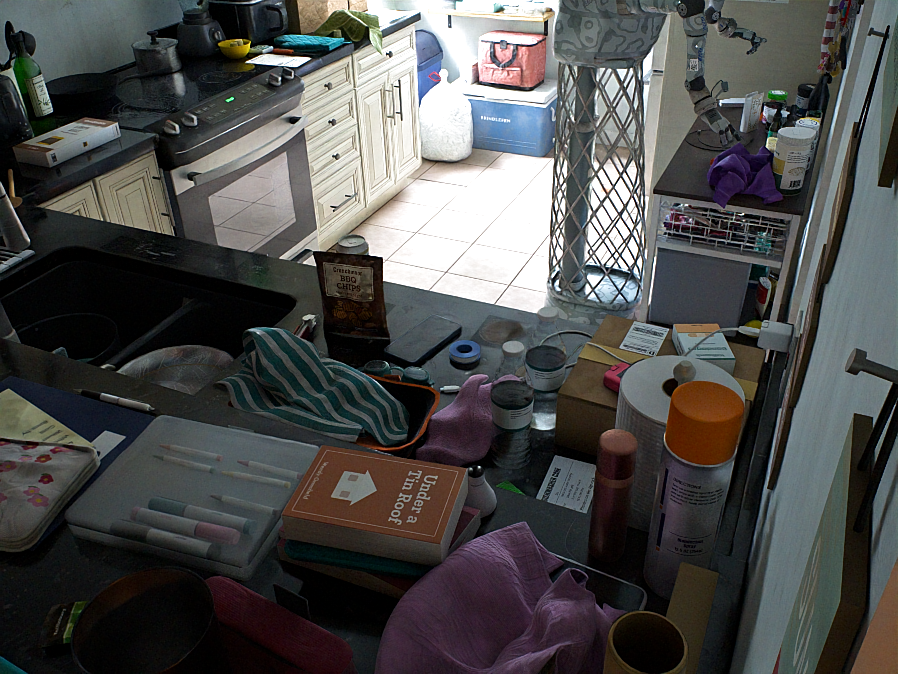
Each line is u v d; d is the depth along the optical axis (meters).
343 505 0.845
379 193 3.993
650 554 0.834
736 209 2.228
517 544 0.861
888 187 0.317
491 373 1.442
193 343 1.815
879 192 0.376
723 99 3.023
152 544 0.910
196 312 1.803
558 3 2.572
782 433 0.709
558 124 2.767
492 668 0.722
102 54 3.105
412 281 3.571
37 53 2.852
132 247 1.891
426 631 0.749
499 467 1.239
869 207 0.412
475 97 4.734
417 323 1.586
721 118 2.276
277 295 1.707
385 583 0.828
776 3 2.788
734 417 0.713
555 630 0.705
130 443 1.064
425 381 1.405
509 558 0.836
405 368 1.461
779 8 2.792
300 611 0.751
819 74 2.845
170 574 0.643
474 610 0.791
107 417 1.110
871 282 0.320
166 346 1.739
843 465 0.224
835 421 0.335
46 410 1.127
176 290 1.833
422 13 4.988
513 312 1.612
